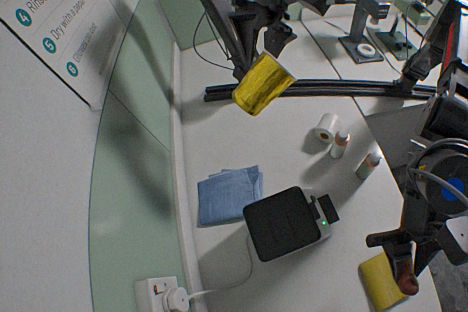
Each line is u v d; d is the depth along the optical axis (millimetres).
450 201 167
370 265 453
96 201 244
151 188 411
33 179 152
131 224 313
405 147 1060
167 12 649
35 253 136
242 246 515
